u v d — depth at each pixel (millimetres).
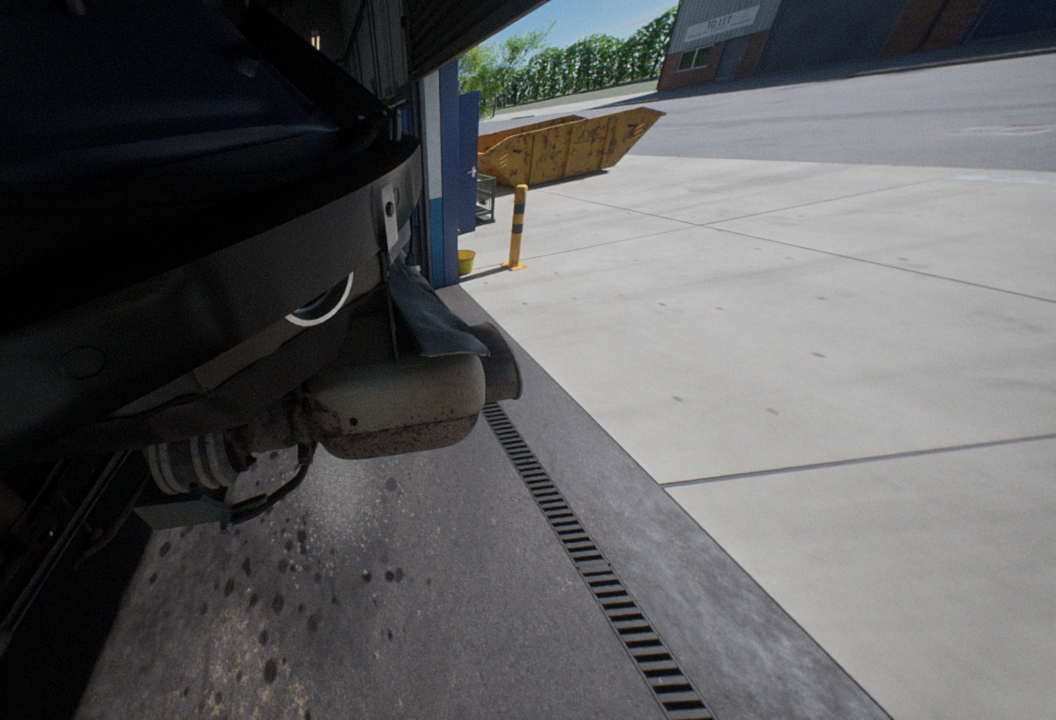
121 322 63
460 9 1550
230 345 76
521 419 1764
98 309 59
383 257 289
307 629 1186
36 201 59
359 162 136
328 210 87
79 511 549
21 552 512
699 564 1119
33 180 77
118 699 1129
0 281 73
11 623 448
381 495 1561
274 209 88
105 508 1826
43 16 84
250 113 117
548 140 5597
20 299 62
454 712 953
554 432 1658
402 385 370
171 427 238
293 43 256
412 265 613
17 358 56
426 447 433
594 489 1390
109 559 1567
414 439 423
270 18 249
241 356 222
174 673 1158
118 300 60
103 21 92
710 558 1126
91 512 1822
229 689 1093
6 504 496
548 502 1464
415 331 395
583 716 901
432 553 1311
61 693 1175
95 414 64
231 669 1135
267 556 1431
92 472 2049
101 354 63
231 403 234
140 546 1591
